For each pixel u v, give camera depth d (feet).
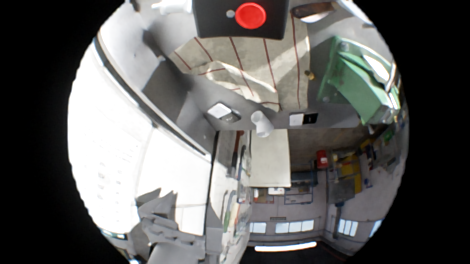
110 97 0.459
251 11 0.200
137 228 0.486
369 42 0.314
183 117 1.041
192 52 0.726
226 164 2.205
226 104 1.230
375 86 0.363
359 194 8.321
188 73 0.868
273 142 5.860
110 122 0.465
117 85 0.502
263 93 1.034
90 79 0.252
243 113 1.342
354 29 0.322
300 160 13.287
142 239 0.468
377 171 6.050
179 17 0.480
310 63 0.709
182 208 1.122
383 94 0.325
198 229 1.309
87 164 0.249
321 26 0.442
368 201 6.028
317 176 19.739
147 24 0.458
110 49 0.276
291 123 1.339
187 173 1.297
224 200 1.996
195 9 0.213
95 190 0.257
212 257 0.349
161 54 0.703
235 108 1.276
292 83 0.902
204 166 1.708
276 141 5.850
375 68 0.346
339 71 0.580
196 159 1.513
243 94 1.041
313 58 0.667
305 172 19.036
